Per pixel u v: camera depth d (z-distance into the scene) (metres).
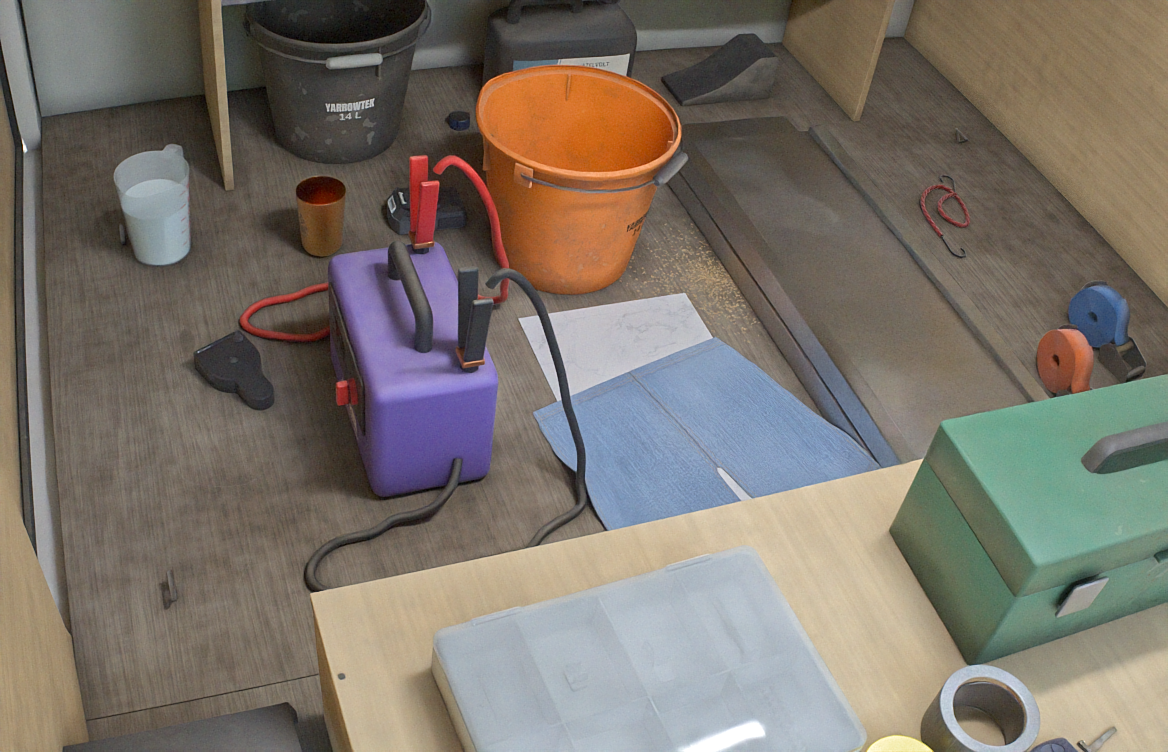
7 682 0.920
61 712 1.156
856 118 2.337
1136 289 2.063
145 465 1.531
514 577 1.186
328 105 1.931
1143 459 1.150
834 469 1.658
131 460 1.534
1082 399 1.204
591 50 2.113
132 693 1.296
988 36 2.375
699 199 2.006
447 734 1.054
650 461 1.632
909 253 1.908
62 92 2.046
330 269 1.558
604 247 1.792
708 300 1.892
